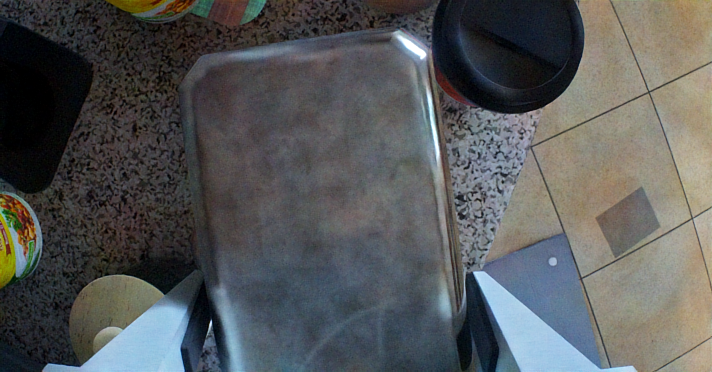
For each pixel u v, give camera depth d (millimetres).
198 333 134
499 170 436
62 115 418
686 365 1365
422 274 131
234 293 130
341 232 131
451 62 320
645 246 1348
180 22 430
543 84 314
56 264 439
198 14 429
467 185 437
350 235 131
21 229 408
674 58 1325
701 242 1348
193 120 131
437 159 133
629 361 1363
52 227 438
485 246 439
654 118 1332
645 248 1348
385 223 131
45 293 441
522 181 1339
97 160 435
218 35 431
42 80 416
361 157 131
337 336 131
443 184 133
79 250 439
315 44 133
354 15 430
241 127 130
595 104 1331
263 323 130
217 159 130
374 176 131
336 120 131
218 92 130
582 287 1352
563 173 1339
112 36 431
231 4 428
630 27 1321
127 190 437
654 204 1343
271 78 131
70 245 439
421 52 133
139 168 436
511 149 436
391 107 131
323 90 131
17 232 401
